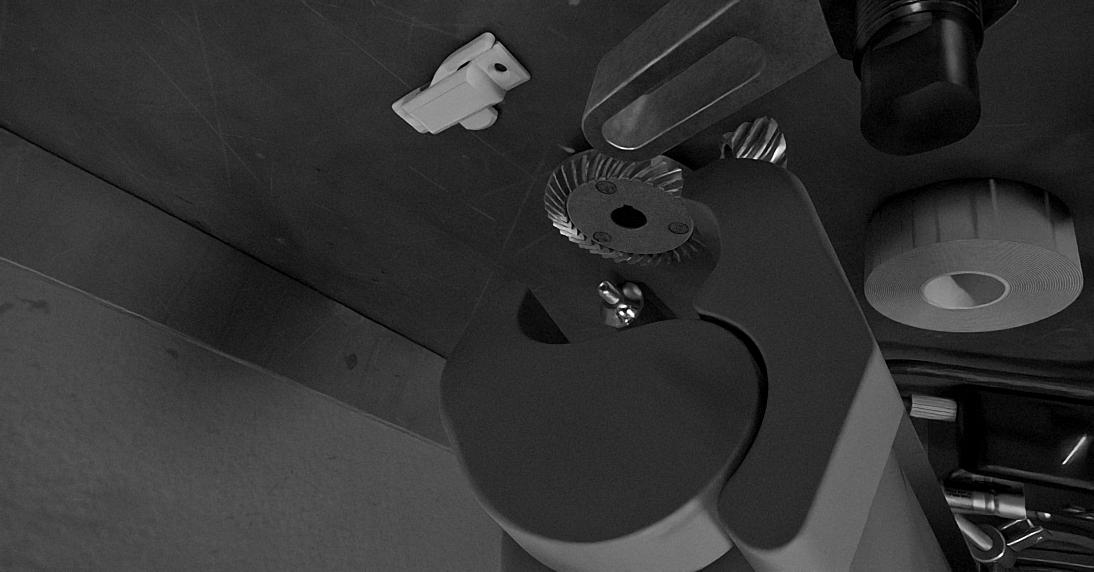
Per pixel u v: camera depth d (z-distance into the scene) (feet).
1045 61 0.555
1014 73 0.572
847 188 0.759
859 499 0.232
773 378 0.266
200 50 0.835
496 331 0.469
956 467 1.076
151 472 1.313
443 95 0.747
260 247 1.382
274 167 1.059
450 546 1.753
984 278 0.765
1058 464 1.008
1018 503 1.069
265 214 1.229
